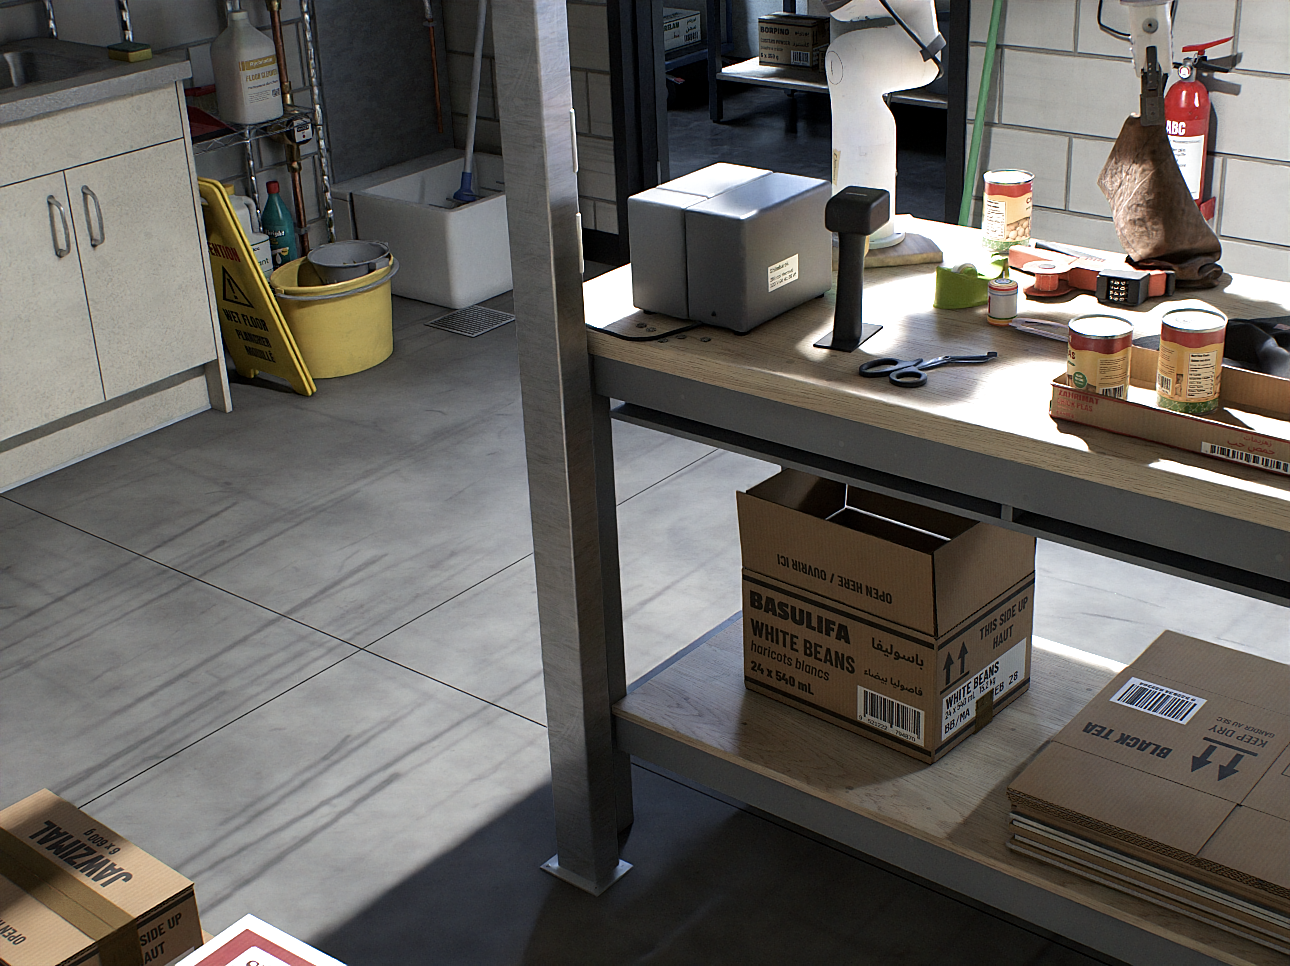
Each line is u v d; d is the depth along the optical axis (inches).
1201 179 167.63
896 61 103.89
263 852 116.10
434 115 228.84
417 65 224.59
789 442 95.70
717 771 108.55
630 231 98.76
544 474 101.04
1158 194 99.56
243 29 188.60
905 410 87.23
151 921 77.27
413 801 120.53
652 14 212.93
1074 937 95.27
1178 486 79.24
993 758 105.11
